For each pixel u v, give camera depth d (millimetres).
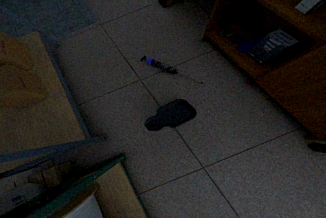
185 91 900
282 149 729
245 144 758
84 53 1109
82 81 1025
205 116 833
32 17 1329
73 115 727
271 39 644
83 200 425
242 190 694
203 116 835
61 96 774
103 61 1060
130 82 972
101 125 897
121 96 946
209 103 855
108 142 856
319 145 674
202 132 806
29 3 1406
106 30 1160
